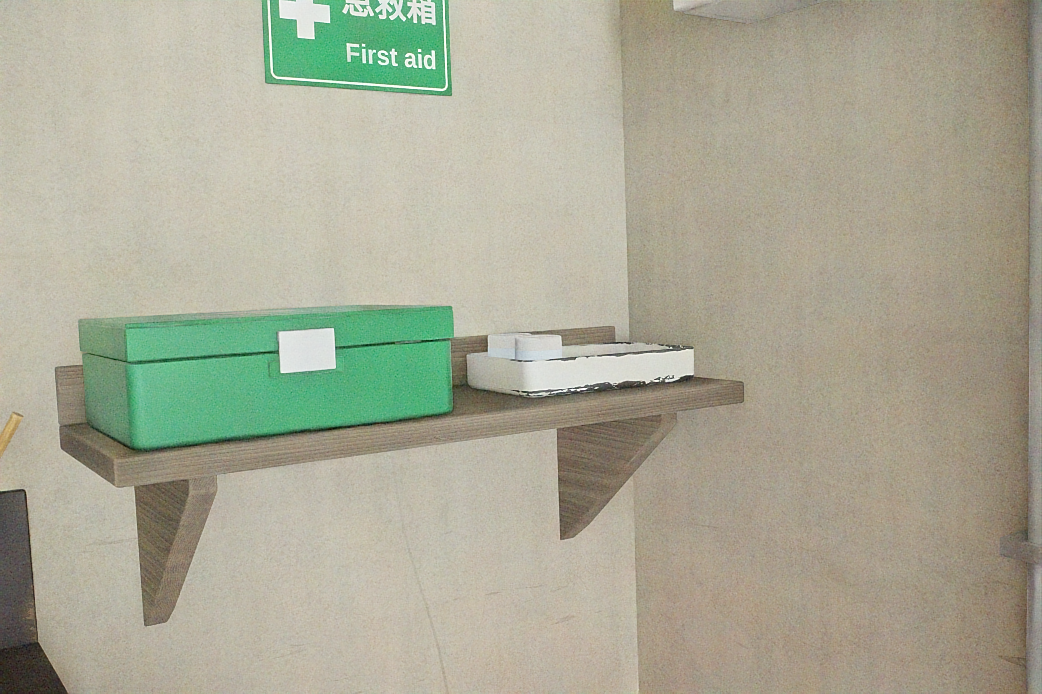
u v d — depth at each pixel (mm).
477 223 1099
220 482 958
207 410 741
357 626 1042
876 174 916
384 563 1056
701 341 1119
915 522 908
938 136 862
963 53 837
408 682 1077
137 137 903
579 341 1164
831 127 954
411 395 831
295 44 975
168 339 723
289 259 986
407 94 1047
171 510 810
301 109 985
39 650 841
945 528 883
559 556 1178
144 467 710
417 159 1056
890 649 940
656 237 1168
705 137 1091
